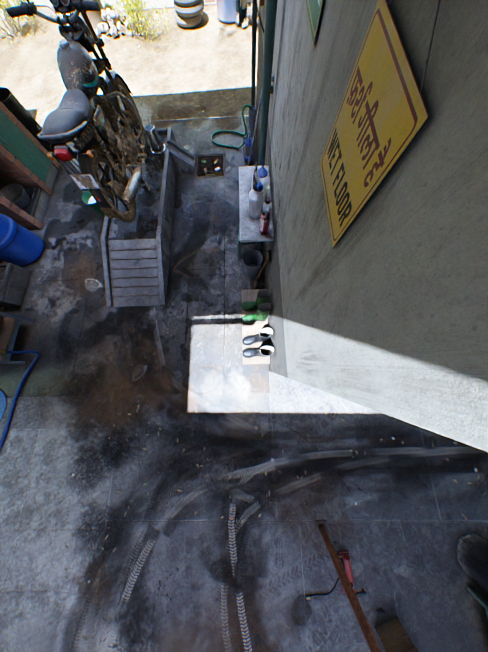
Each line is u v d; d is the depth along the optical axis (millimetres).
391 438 1655
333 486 1585
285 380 1805
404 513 1525
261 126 1213
